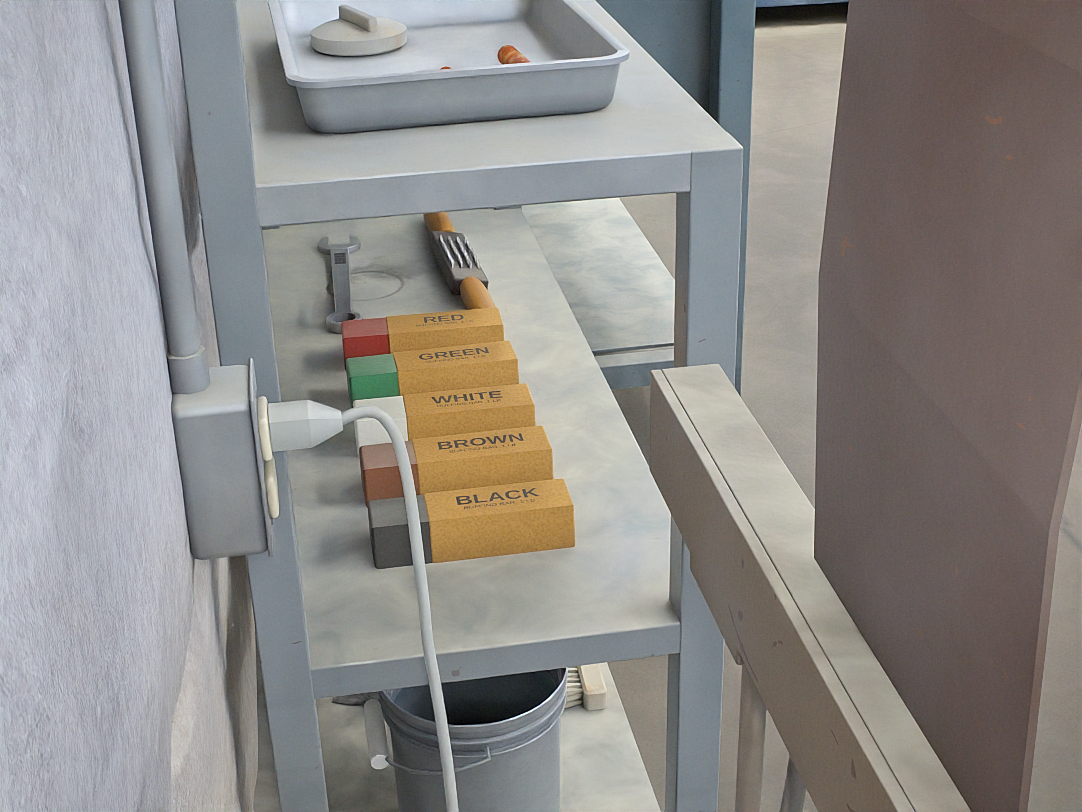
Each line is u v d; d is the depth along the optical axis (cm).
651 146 96.0
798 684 60.0
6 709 40.4
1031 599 43.0
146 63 77.6
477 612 113.2
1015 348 42.6
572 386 146.6
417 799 133.5
